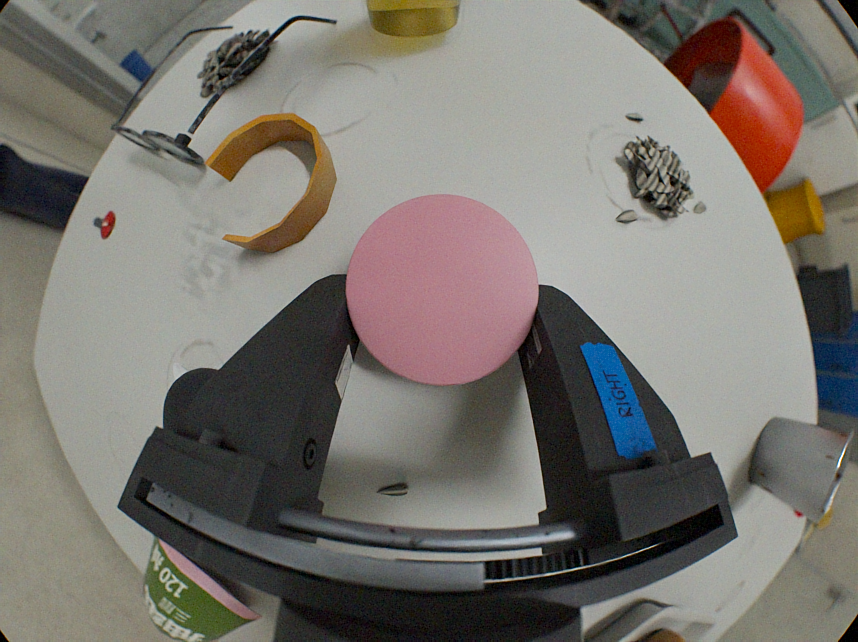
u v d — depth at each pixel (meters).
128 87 0.469
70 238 0.125
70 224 0.125
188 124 0.120
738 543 0.108
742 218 0.110
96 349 0.123
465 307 0.086
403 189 0.116
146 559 0.124
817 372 0.535
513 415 0.115
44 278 0.196
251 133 0.102
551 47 0.114
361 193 0.117
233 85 0.119
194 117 0.120
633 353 0.114
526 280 0.085
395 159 0.116
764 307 0.110
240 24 0.120
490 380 0.116
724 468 0.111
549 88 0.114
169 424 0.079
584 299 0.114
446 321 0.086
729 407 0.111
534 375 0.083
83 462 0.125
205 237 0.119
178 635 0.063
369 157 0.117
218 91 0.085
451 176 0.116
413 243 0.086
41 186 0.151
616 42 0.112
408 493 0.117
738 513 0.109
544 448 0.068
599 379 0.062
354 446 0.117
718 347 0.112
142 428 0.121
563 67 0.114
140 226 0.121
